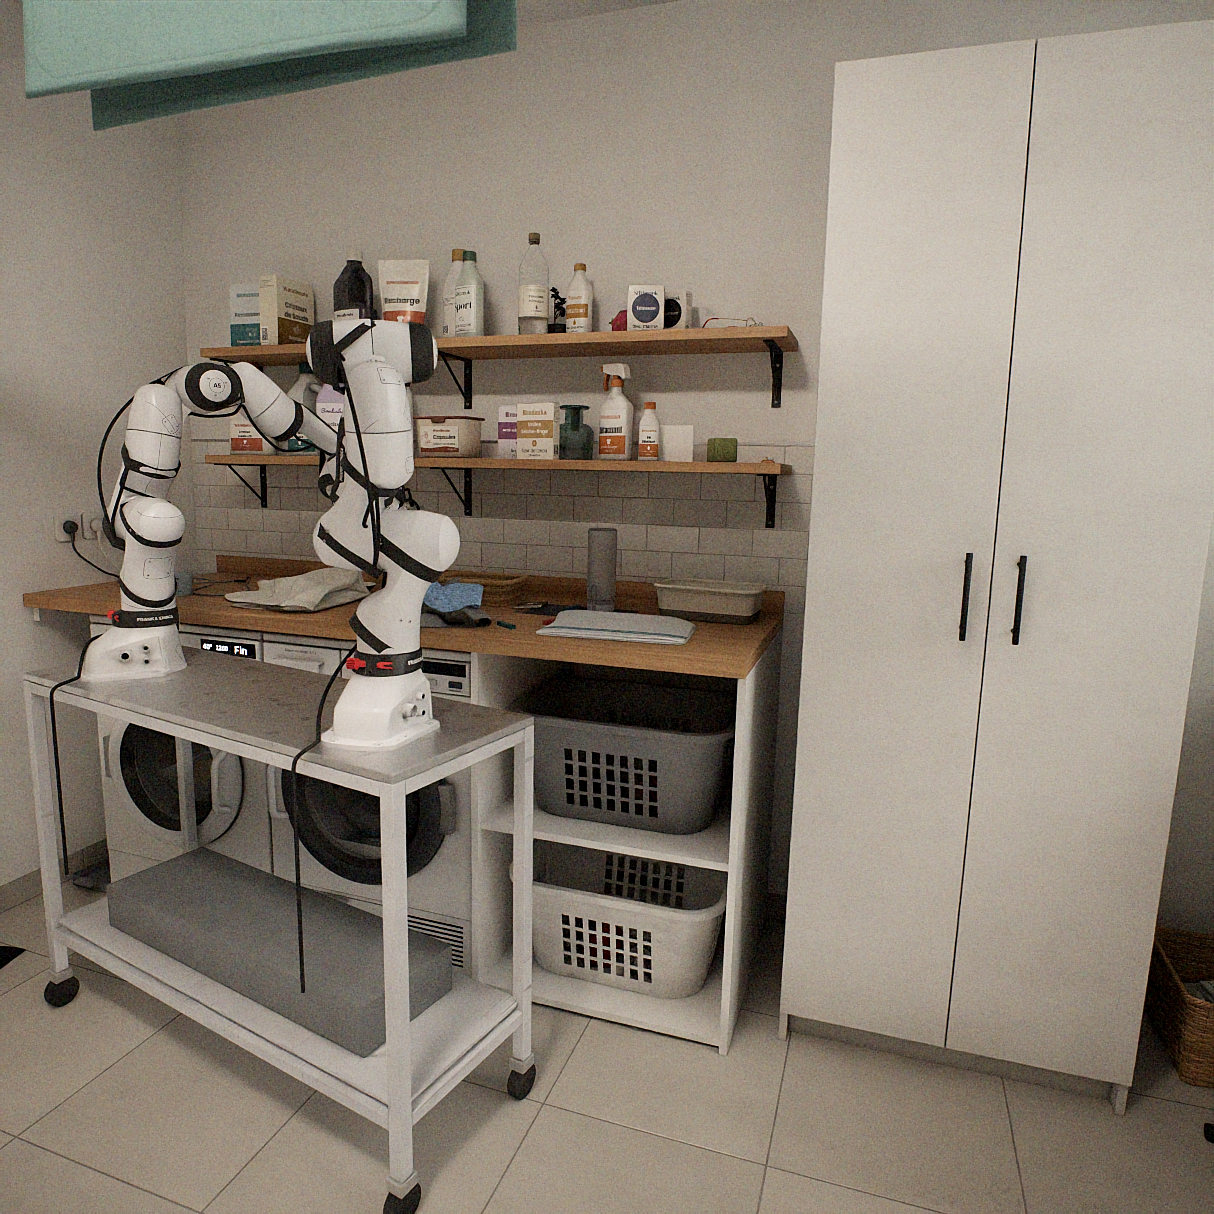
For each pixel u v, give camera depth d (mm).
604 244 2298
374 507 1422
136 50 780
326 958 1610
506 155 2355
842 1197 1460
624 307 2304
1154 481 1474
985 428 1553
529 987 1656
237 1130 1579
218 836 2228
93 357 2484
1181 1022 1762
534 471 2454
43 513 2370
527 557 2500
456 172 2411
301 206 2595
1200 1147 1574
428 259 2478
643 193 2244
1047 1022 1661
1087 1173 1514
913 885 1713
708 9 2124
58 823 2480
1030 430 1529
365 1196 1442
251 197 2651
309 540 2751
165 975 1704
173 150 2698
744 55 2111
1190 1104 1688
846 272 1596
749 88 2119
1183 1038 1741
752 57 2106
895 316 1578
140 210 2598
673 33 2161
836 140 1569
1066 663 1562
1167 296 1429
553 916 2009
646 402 2114
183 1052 1789
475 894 1979
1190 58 1371
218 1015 1608
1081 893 1608
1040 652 1575
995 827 1644
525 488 2471
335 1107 1646
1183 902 2044
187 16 759
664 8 2159
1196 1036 1717
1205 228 1397
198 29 757
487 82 2344
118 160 2509
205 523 2886
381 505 1455
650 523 2360
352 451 1370
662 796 1885
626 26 2197
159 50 773
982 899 1671
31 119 2244
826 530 1674
